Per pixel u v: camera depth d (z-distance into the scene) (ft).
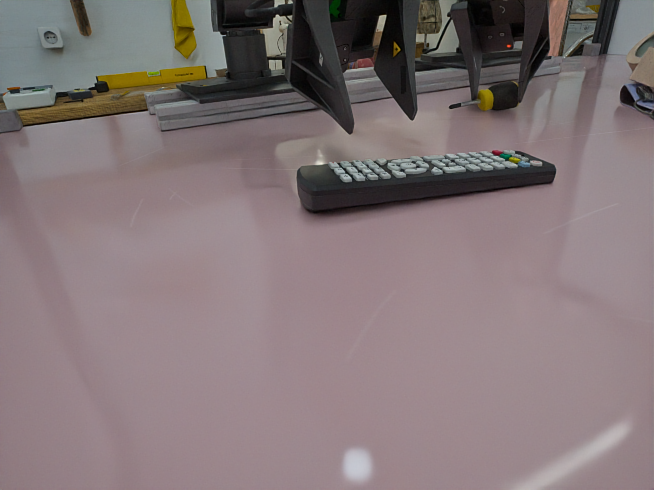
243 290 0.710
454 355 0.551
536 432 0.446
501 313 0.622
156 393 0.520
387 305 0.653
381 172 0.968
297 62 1.150
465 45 1.741
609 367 0.520
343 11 1.150
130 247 0.870
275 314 0.647
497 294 0.664
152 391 0.523
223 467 0.429
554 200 0.969
